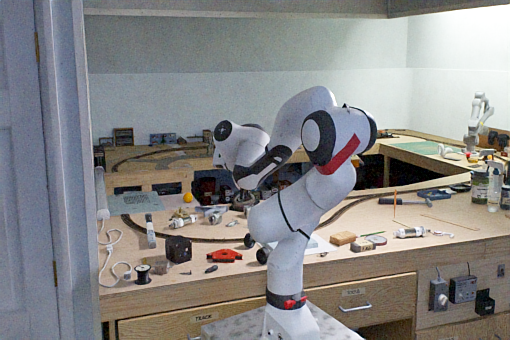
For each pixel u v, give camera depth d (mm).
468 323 2305
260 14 4102
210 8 3980
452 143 4618
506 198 2655
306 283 2019
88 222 1947
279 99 5154
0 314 1916
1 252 1878
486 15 4403
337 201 1306
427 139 4839
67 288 1957
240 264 2001
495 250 2304
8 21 1754
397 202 2775
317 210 1341
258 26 4979
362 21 5324
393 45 5488
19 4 1756
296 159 4403
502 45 4252
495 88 4333
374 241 2209
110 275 1921
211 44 4862
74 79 1852
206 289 1886
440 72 5005
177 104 4833
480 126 4164
